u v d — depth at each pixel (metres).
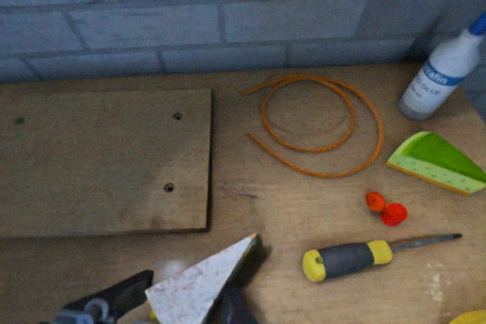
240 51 0.469
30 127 0.405
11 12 0.388
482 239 0.336
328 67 0.486
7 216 0.338
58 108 0.423
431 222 0.347
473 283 0.312
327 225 0.346
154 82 0.472
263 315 0.299
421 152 0.350
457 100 0.445
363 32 0.451
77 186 0.357
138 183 0.358
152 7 0.394
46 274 0.322
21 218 0.337
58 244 0.339
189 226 0.330
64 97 0.434
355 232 0.342
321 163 0.390
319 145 0.405
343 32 0.449
